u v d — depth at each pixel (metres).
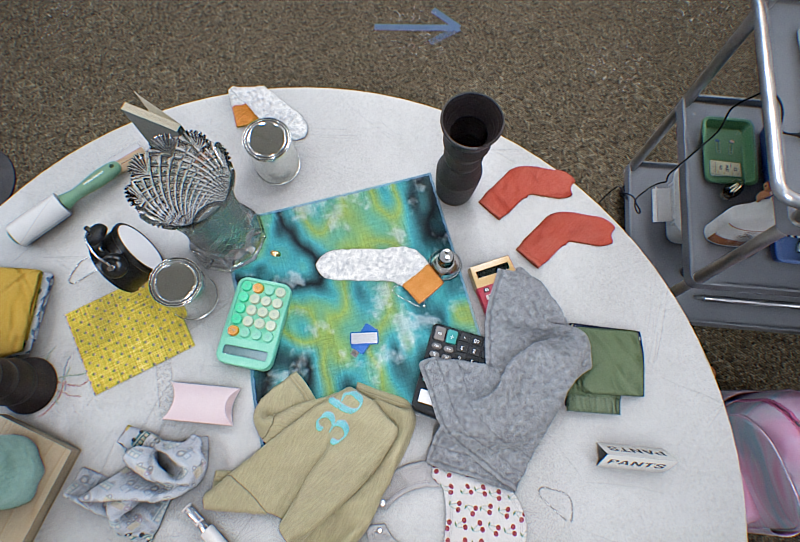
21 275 1.076
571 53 2.114
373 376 1.063
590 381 1.041
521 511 0.997
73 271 1.120
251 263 1.123
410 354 1.074
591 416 1.045
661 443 1.032
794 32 1.136
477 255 1.128
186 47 2.124
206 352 1.077
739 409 1.468
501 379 0.984
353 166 1.181
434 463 1.011
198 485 1.015
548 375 0.987
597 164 1.994
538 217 1.149
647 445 1.032
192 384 1.048
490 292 1.076
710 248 1.383
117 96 2.069
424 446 1.031
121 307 1.099
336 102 1.221
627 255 1.127
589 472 1.019
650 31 2.138
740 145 1.452
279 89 1.230
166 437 1.037
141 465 0.967
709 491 1.011
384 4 2.174
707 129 1.464
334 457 0.988
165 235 1.140
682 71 2.092
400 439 1.010
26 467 0.949
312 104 1.220
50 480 0.987
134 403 1.053
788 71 1.112
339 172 1.177
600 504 1.005
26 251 1.132
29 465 0.957
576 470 1.020
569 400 1.037
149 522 0.986
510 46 2.123
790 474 1.330
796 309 1.700
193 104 1.220
